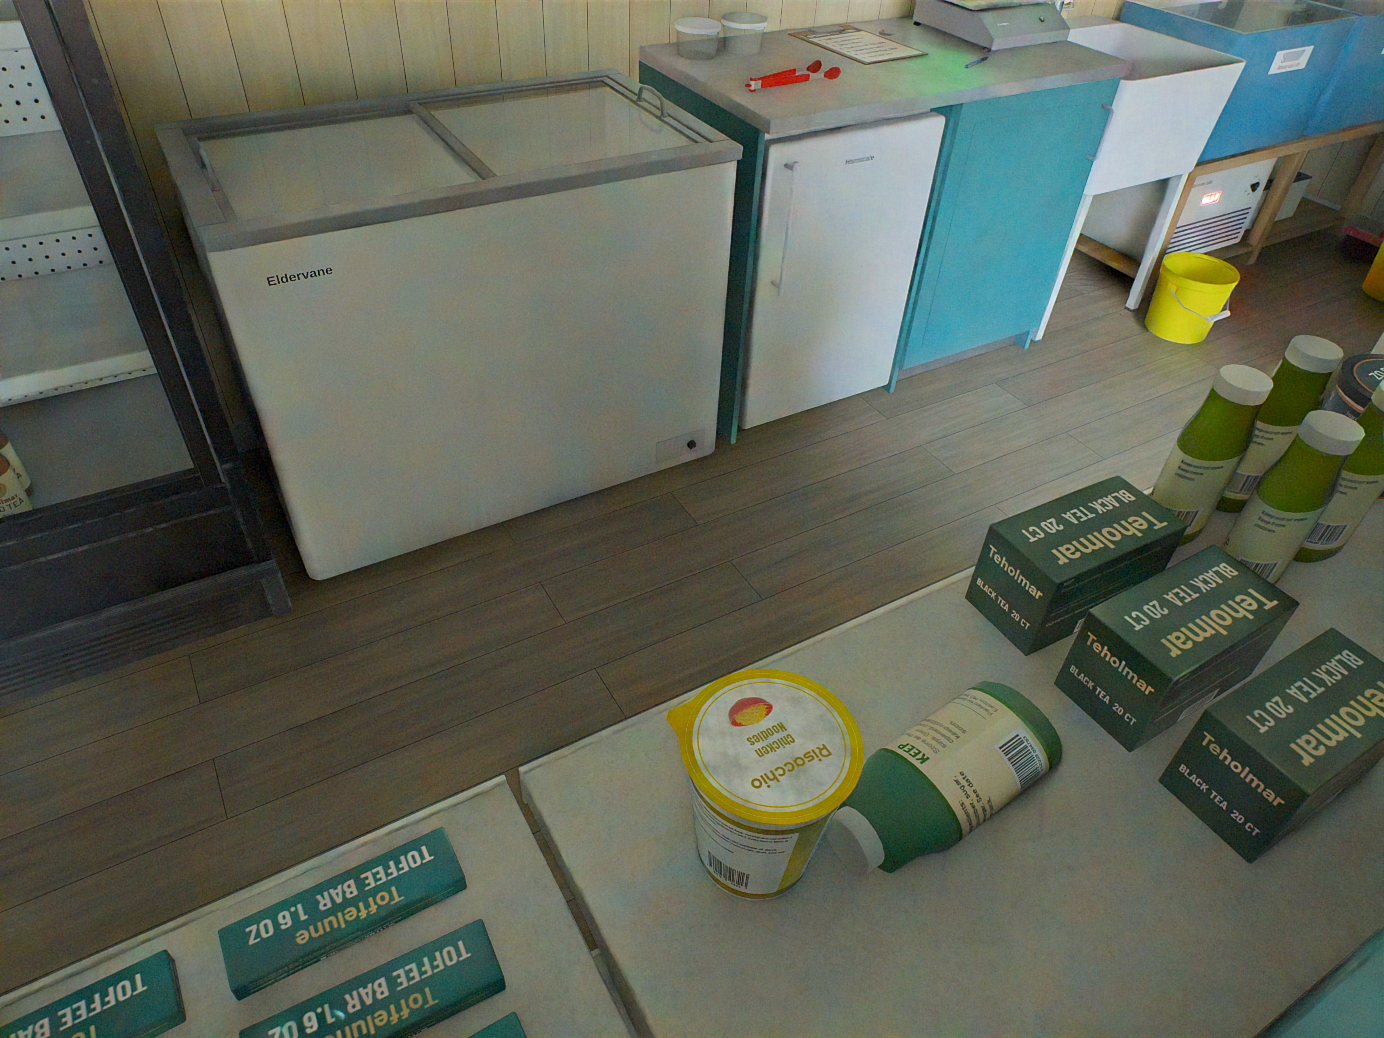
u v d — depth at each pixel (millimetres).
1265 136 3275
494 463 2190
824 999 475
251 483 2446
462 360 1979
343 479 2003
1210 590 607
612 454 2369
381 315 1825
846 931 502
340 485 2008
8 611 1738
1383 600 715
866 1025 466
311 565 2102
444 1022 459
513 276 1923
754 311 2408
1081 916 514
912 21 2761
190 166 1802
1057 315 3344
